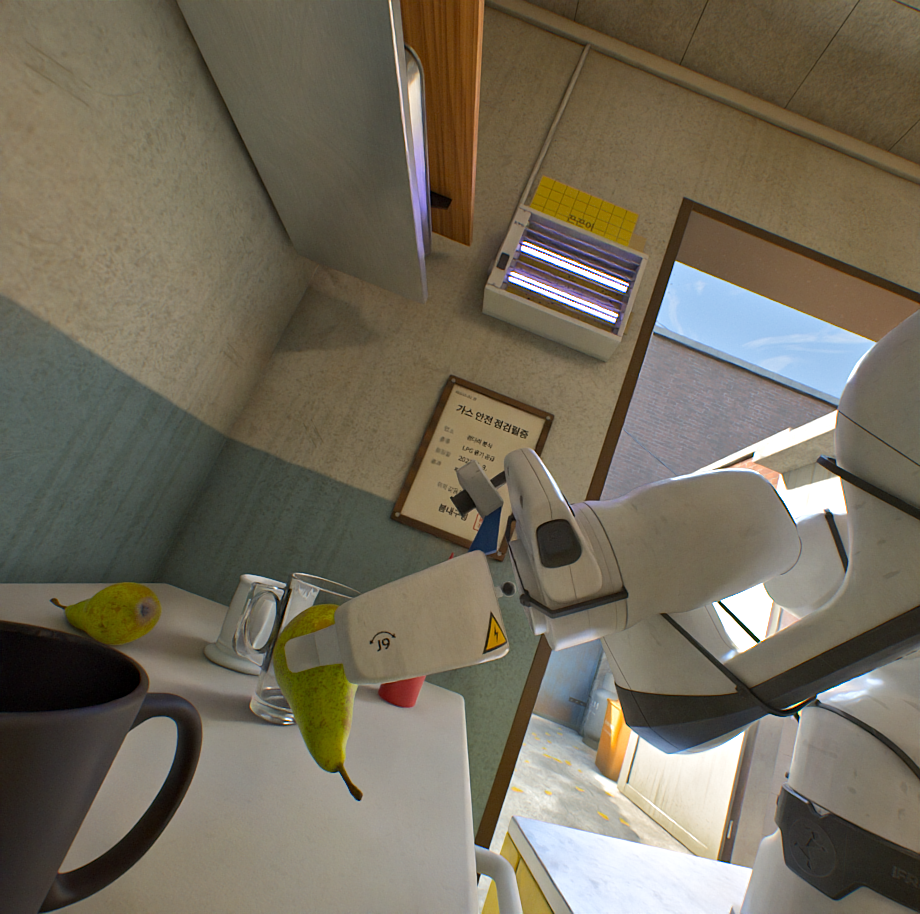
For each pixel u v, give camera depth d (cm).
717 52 108.9
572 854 42.8
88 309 51.7
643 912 37.7
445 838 31.2
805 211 110.4
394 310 94.6
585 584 24.5
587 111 109.8
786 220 109.3
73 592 51.7
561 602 24.6
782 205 110.1
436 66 62.6
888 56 99.2
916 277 109.9
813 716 39.1
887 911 31.2
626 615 26.1
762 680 26.6
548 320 90.6
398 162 55.5
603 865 43.0
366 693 55.8
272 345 89.2
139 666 16.3
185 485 79.2
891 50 98.2
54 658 16.5
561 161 106.2
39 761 11.5
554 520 22.4
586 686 479.3
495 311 94.2
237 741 33.4
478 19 55.8
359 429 88.9
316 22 43.6
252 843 23.9
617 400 95.5
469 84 63.3
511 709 81.6
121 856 17.1
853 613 23.0
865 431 21.9
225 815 25.2
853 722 36.1
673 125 111.6
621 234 103.0
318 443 87.5
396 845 28.4
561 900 35.5
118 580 71.9
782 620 288.2
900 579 21.3
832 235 109.8
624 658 32.7
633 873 43.7
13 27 37.3
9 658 15.9
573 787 305.9
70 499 58.4
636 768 329.3
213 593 80.5
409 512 86.0
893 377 21.0
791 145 114.1
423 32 59.3
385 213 64.6
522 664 83.3
